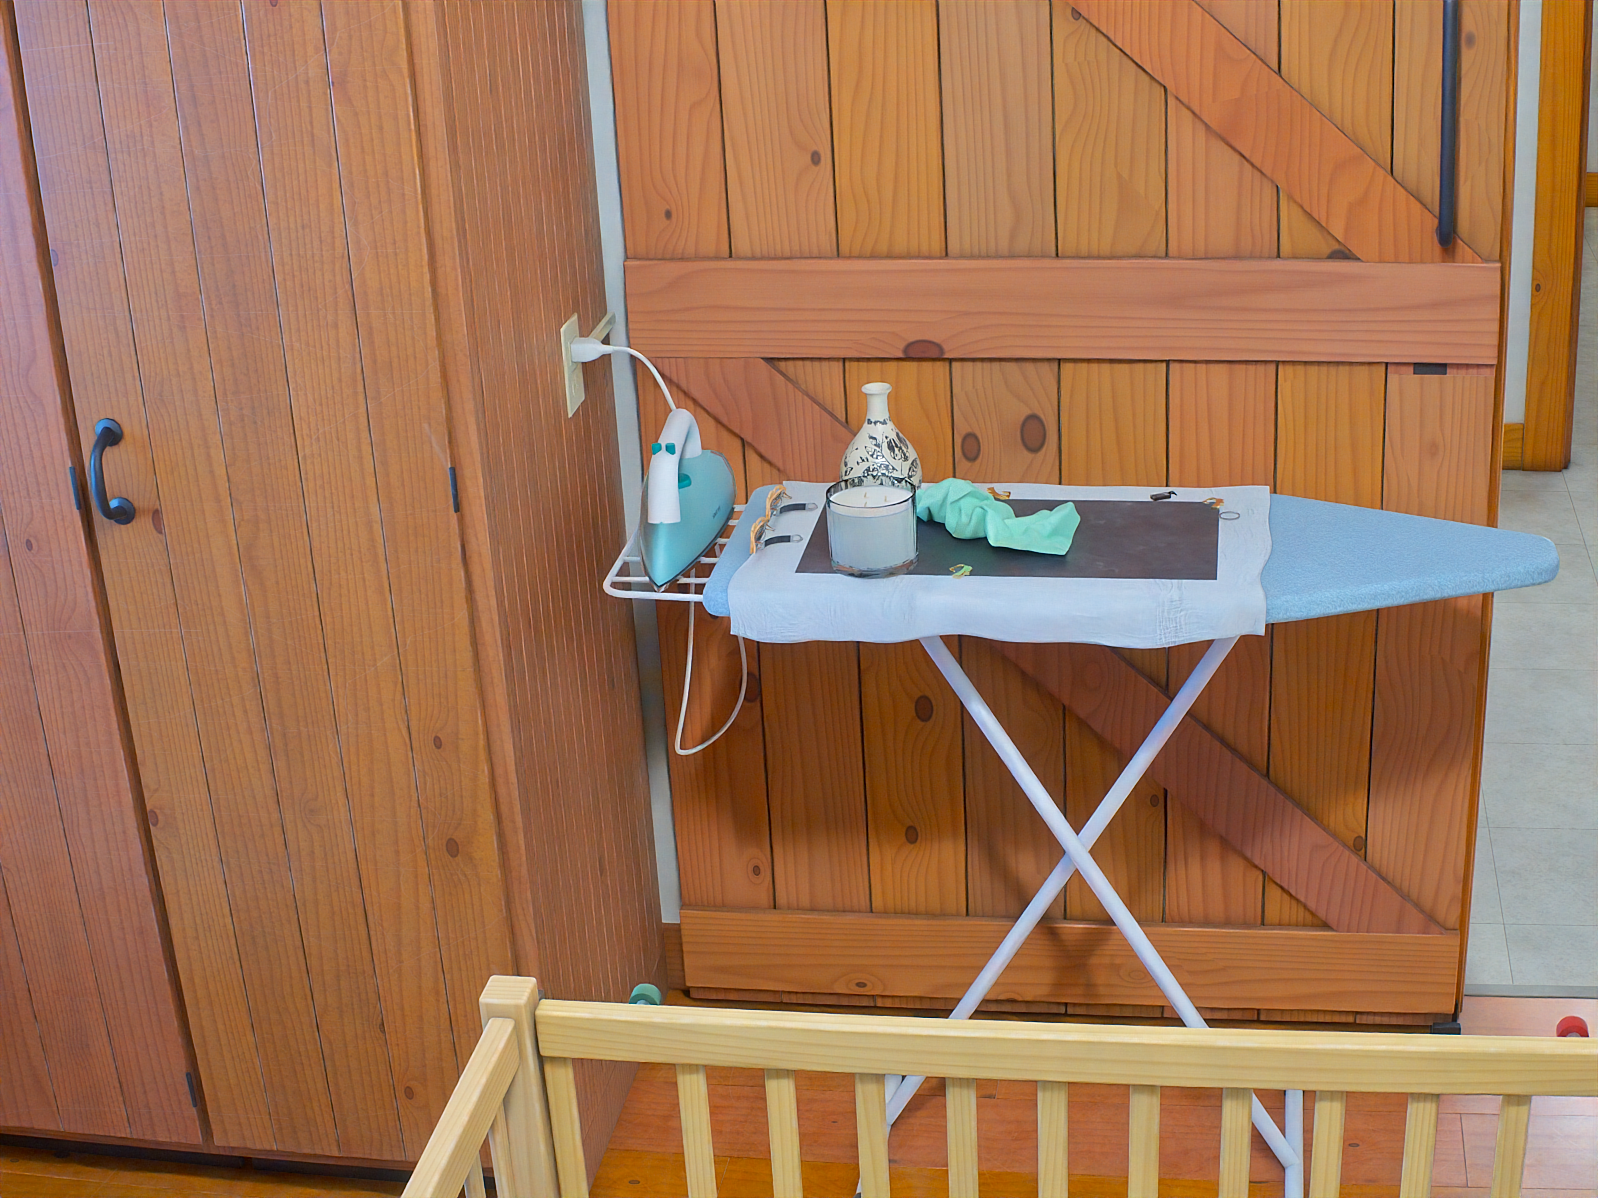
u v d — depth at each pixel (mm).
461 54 2568
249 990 3014
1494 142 2898
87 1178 3249
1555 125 5065
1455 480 3081
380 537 2723
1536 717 4295
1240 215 2987
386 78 2502
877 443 2939
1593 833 3907
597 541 3176
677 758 3426
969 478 3187
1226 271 3003
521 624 2845
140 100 2554
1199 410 3099
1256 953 3391
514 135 2768
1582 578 4839
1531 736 4230
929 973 3487
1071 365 3102
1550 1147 3154
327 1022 3015
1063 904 3425
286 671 2814
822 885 3474
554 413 2964
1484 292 2960
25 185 2616
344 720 2829
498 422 2739
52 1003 3078
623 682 3328
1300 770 3283
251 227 2594
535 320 2873
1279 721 3258
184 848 2941
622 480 3327
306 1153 3135
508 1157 1982
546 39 2883
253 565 2764
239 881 2948
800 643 3323
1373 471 3094
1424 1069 1877
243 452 2707
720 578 2804
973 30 2946
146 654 2836
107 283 2648
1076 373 3105
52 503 2773
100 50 2537
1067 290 3046
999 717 3321
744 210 3086
